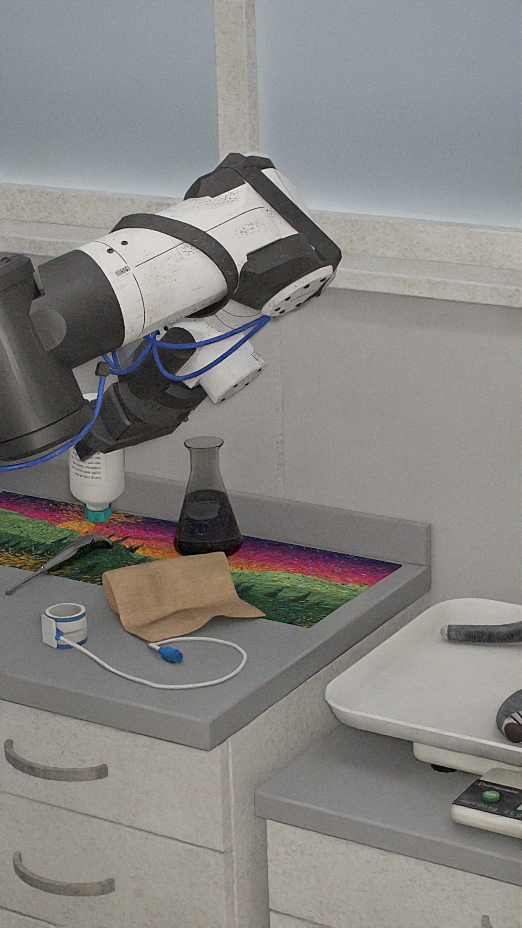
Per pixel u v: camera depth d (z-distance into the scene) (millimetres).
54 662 2193
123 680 2144
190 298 1713
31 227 2642
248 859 2158
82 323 1659
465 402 2354
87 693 2119
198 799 2110
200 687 2121
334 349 2427
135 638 2249
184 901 2162
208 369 1885
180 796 2122
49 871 2256
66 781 2202
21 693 2168
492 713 2156
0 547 2531
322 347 2435
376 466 2443
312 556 2468
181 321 2024
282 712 2177
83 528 2587
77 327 1658
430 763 2160
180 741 2070
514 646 2320
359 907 2109
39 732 2202
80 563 2470
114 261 1679
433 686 2224
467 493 2388
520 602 2392
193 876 2144
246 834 2147
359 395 2427
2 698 2185
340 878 2111
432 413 2381
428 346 2358
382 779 2129
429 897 2057
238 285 1743
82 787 2192
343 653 2277
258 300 1759
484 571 2406
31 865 2268
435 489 2409
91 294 1663
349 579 2393
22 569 2460
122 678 2148
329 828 2074
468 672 2256
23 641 2250
